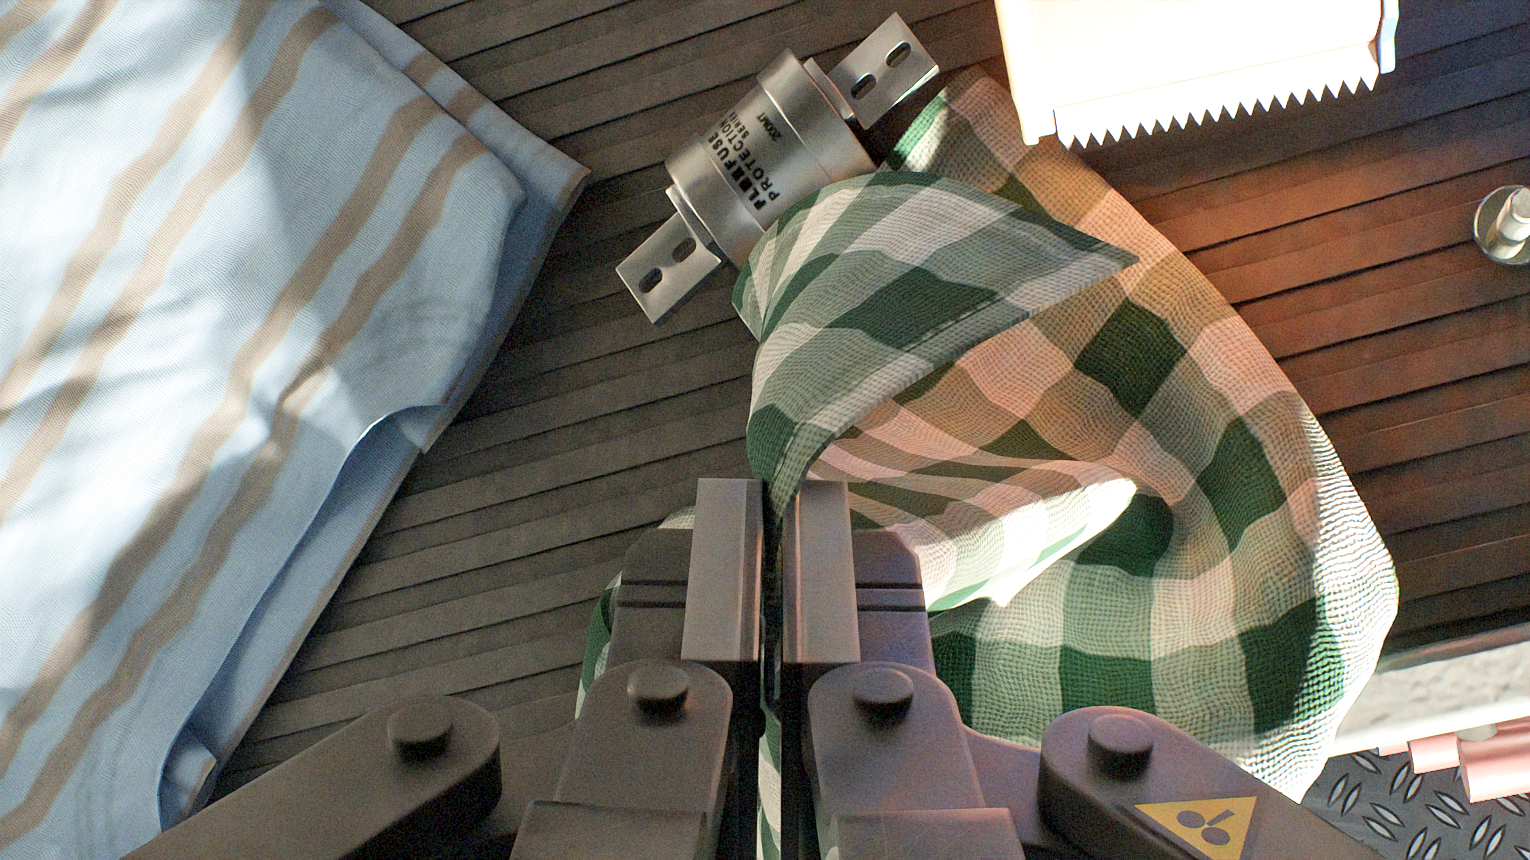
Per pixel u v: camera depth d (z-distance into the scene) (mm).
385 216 339
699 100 335
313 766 130
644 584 166
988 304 195
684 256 332
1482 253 293
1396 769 1150
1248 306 303
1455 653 271
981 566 238
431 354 332
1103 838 127
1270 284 301
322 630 345
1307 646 267
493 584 336
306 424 340
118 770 340
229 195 350
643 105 337
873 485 247
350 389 335
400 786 128
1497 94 295
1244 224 304
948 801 126
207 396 349
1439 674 271
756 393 199
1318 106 303
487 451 339
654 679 138
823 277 215
